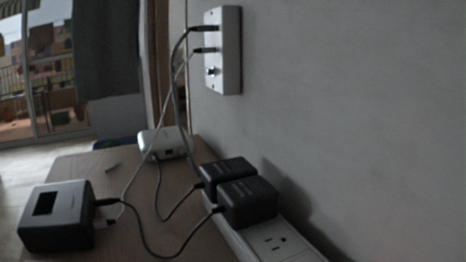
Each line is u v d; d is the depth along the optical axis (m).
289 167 0.259
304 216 0.243
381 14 0.130
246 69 0.314
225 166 0.276
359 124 0.167
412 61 0.118
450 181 0.100
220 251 0.240
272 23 0.246
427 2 0.096
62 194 0.252
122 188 0.348
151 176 0.387
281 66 0.246
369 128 0.159
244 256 0.207
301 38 0.210
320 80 0.198
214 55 0.336
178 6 3.480
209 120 0.481
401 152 0.135
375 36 0.139
